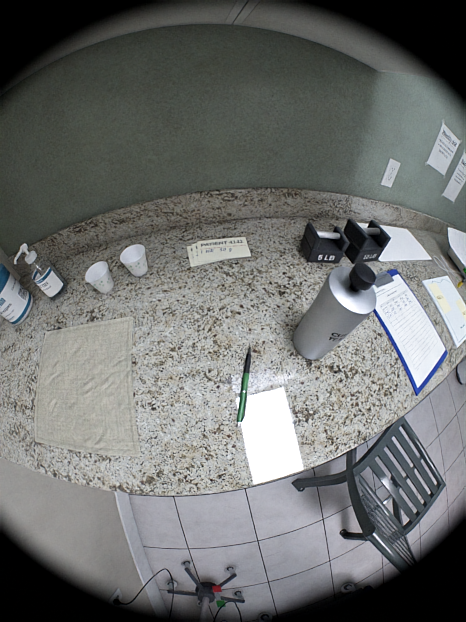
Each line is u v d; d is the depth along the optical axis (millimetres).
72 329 360
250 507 739
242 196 489
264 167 437
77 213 412
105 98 193
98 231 467
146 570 373
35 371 297
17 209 300
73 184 338
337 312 211
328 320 232
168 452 248
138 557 418
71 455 218
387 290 414
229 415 285
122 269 452
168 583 333
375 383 297
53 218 387
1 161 168
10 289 305
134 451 243
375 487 689
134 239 516
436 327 354
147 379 313
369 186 491
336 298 204
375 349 335
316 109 284
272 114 305
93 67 118
